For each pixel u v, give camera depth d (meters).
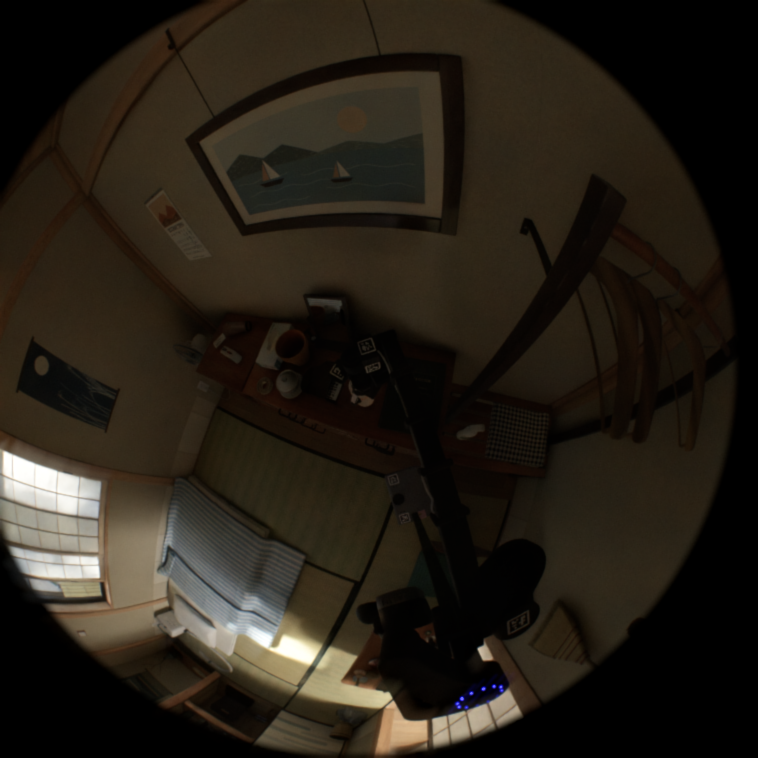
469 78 0.107
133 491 0.993
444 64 0.093
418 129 0.236
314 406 0.900
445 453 1.003
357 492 1.379
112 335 0.847
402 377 0.392
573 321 0.456
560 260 0.190
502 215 0.334
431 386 0.822
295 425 1.672
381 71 0.136
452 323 0.740
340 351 0.974
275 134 0.291
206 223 0.605
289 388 0.876
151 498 1.154
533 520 0.770
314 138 0.297
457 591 0.207
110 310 0.798
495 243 0.404
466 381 1.106
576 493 0.539
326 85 0.179
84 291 0.584
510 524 0.978
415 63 0.107
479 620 0.152
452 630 0.150
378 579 1.063
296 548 1.254
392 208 0.423
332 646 0.780
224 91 0.170
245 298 1.068
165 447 1.346
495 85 0.098
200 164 0.352
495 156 0.228
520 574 0.186
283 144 0.316
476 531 1.080
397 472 1.250
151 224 0.624
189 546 1.222
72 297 0.511
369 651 0.573
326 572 1.140
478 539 1.049
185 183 0.431
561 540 0.477
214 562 1.148
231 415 1.821
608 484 0.364
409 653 0.081
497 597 0.168
